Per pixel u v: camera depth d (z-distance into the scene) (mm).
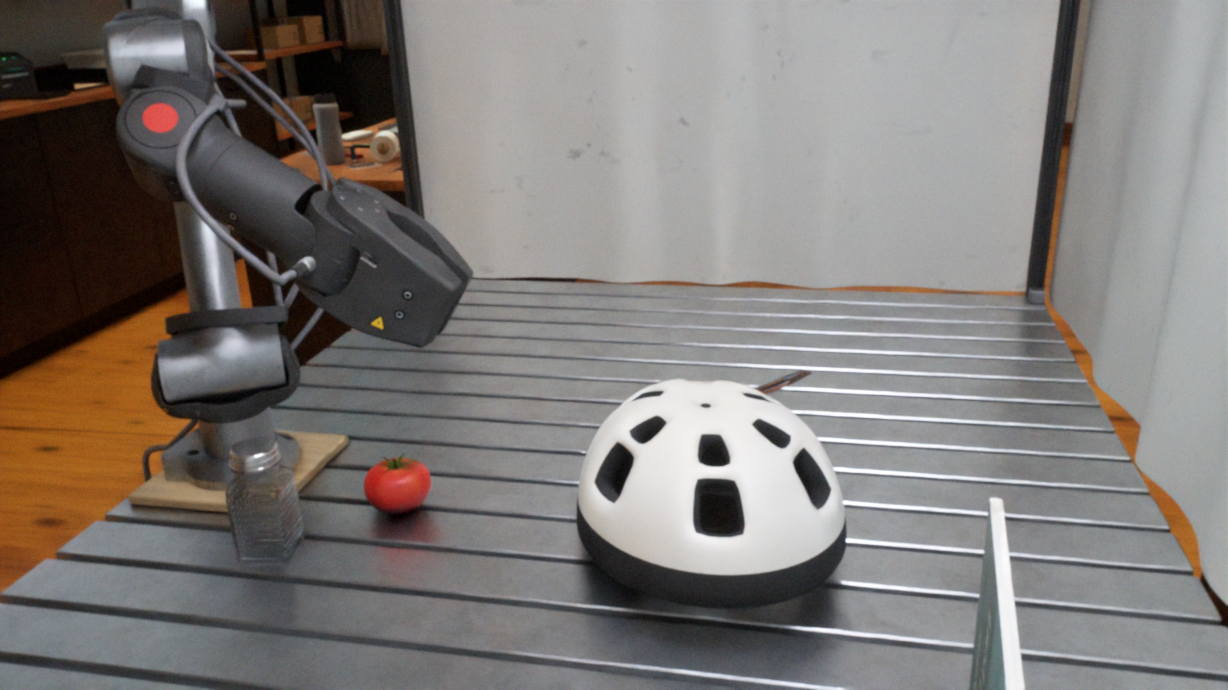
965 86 1311
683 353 1221
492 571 796
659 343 1260
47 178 3567
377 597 769
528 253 1532
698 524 685
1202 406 806
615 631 719
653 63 1390
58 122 3607
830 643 697
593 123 1431
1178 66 897
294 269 716
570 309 1394
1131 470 910
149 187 761
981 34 1283
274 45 5207
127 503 923
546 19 1400
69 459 2882
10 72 3627
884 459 947
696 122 1400
